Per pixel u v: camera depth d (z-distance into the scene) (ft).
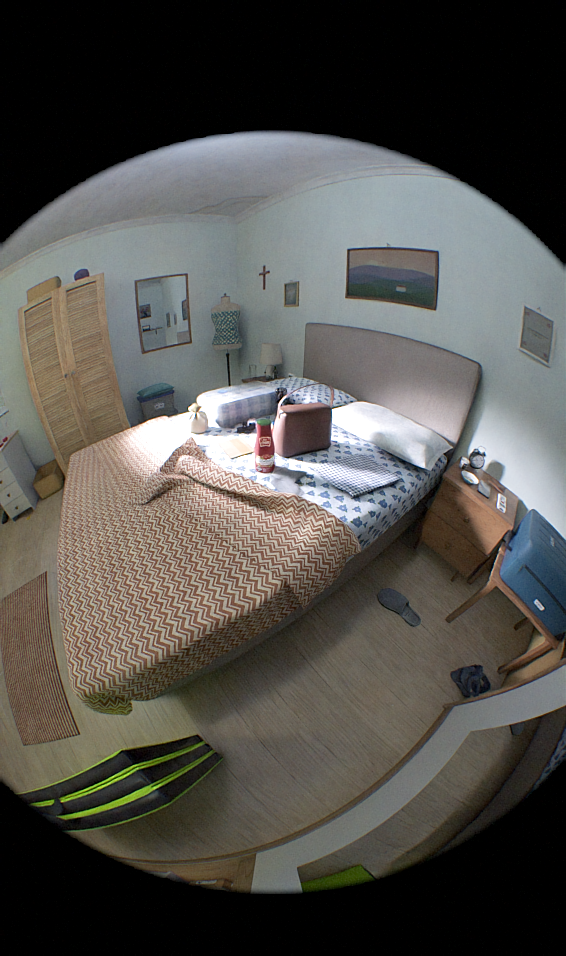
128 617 1.646
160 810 1.008
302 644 3.219
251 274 5.608
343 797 1.375
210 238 4.370
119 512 2.544
